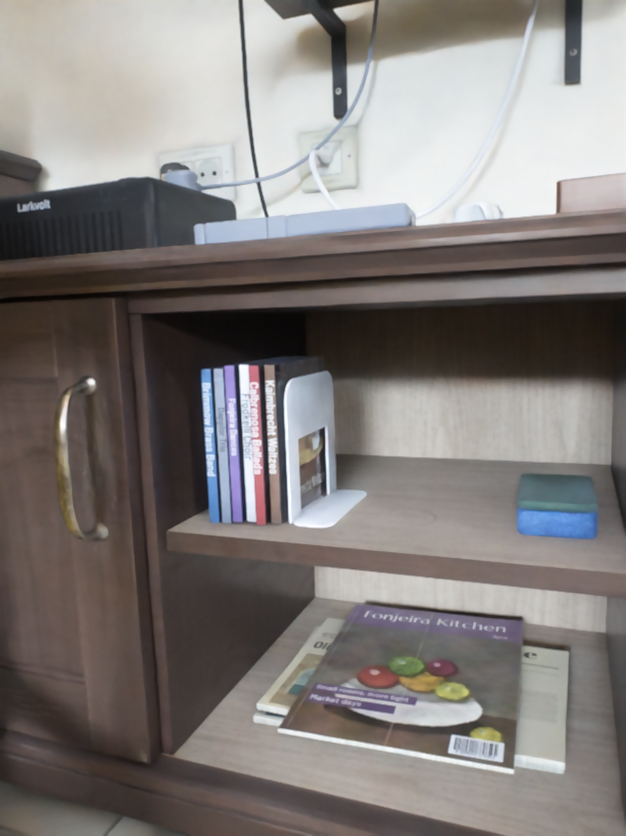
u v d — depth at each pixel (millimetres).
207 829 577
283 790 569
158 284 516
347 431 903
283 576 848
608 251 399
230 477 605
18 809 693
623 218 384
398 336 858
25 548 625
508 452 830
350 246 442
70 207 706
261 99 905
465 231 416
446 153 830
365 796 555
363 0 787
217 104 929
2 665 655
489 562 495
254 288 515
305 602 921
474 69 804
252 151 841
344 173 870
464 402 840
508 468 787
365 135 862
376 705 646
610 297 596
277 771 590
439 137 830
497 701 645
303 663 743
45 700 637
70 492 536
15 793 717
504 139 804
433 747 580
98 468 572
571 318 781
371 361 876
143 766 606
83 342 558
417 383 858
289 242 461
